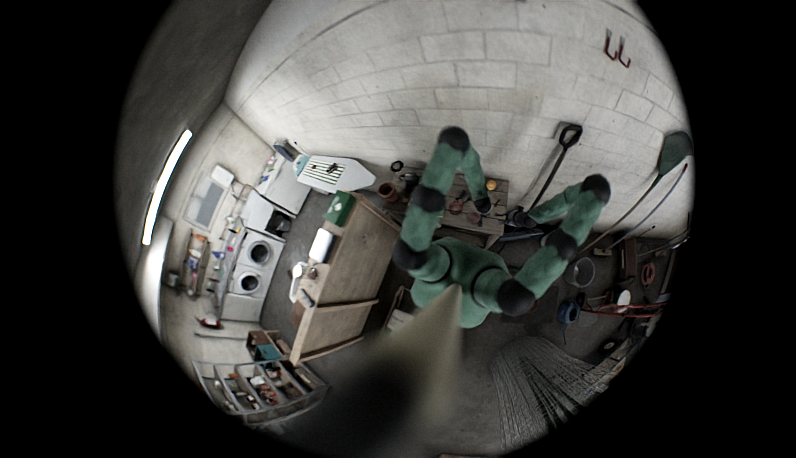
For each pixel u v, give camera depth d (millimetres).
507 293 324
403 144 1179
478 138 865
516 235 1230
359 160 1668
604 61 212
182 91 288
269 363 875
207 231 1509
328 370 1155
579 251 1045
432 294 552
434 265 509
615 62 177
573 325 701
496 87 570
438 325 90
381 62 660
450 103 743
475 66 533
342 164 1608
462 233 1530
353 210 1121
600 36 160
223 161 1756
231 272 1501
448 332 86
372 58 652
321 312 922
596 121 403
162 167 440
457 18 393
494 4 299
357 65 707
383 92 823
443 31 455
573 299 792
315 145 1738
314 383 928
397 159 1390
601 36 157
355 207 1129
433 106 798
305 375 1044
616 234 877
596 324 534
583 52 252
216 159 1634
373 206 1323
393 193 1196
